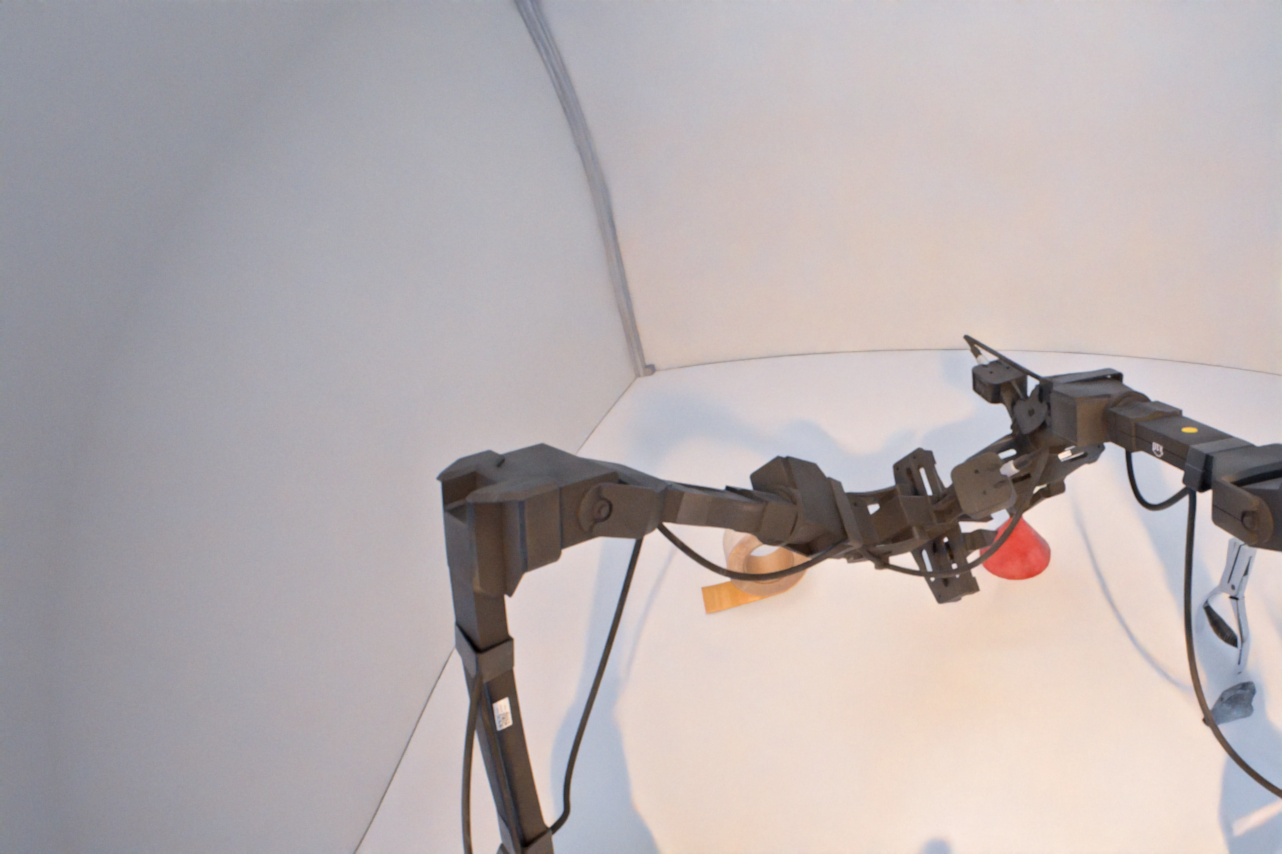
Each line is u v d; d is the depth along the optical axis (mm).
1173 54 749
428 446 679
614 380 1146
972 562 571
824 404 1093
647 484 349
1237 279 1040
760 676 742
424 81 623
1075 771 665
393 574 646
